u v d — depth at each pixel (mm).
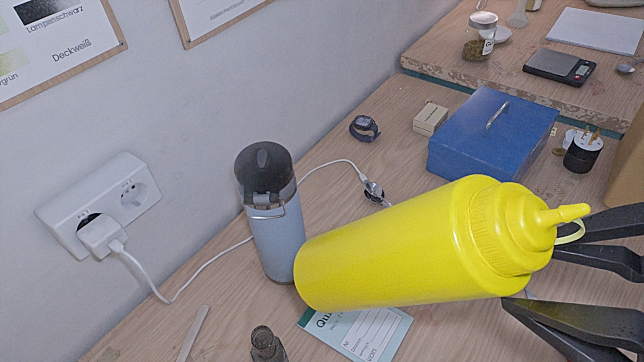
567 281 675
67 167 526
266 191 541
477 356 603
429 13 1206
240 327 658
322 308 408
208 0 584
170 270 753
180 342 648
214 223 800
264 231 593
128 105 559
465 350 610
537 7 1226
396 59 1152
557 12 1224
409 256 284
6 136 458
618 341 208
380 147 929
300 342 635
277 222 579
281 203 558
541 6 1258
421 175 861
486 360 598
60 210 509
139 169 554
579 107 919
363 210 806
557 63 1003
